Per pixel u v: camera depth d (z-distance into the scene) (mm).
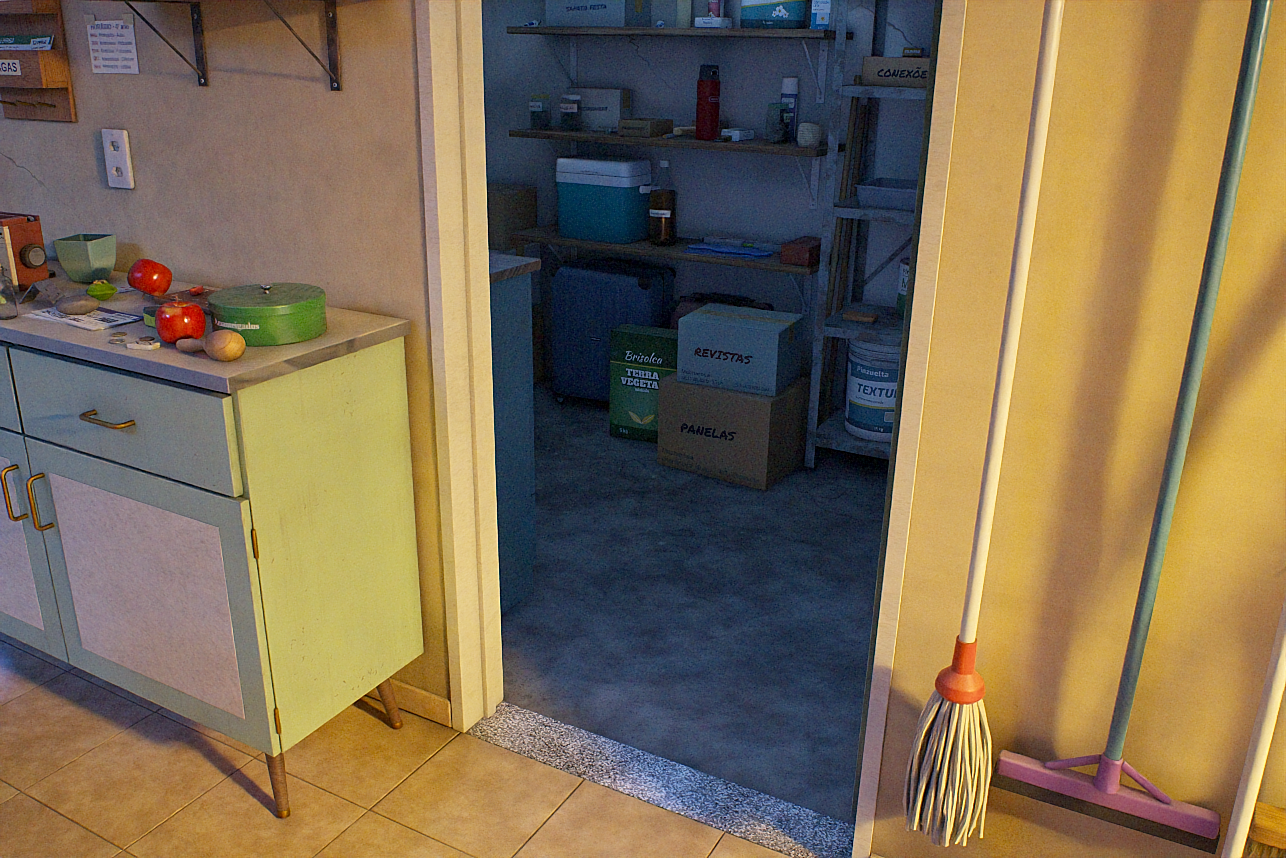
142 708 2180
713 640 2492
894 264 3588
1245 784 1271
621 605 2641
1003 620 1507
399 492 1947
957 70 1316
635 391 3691
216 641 1753
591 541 2981
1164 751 1448
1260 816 1349
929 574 1542
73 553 1892
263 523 1660
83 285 2091
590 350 3942
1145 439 1341
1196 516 1338
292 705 1791
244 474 1616
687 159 3840
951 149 1351
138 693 1928
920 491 1511
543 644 2460
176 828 1847
